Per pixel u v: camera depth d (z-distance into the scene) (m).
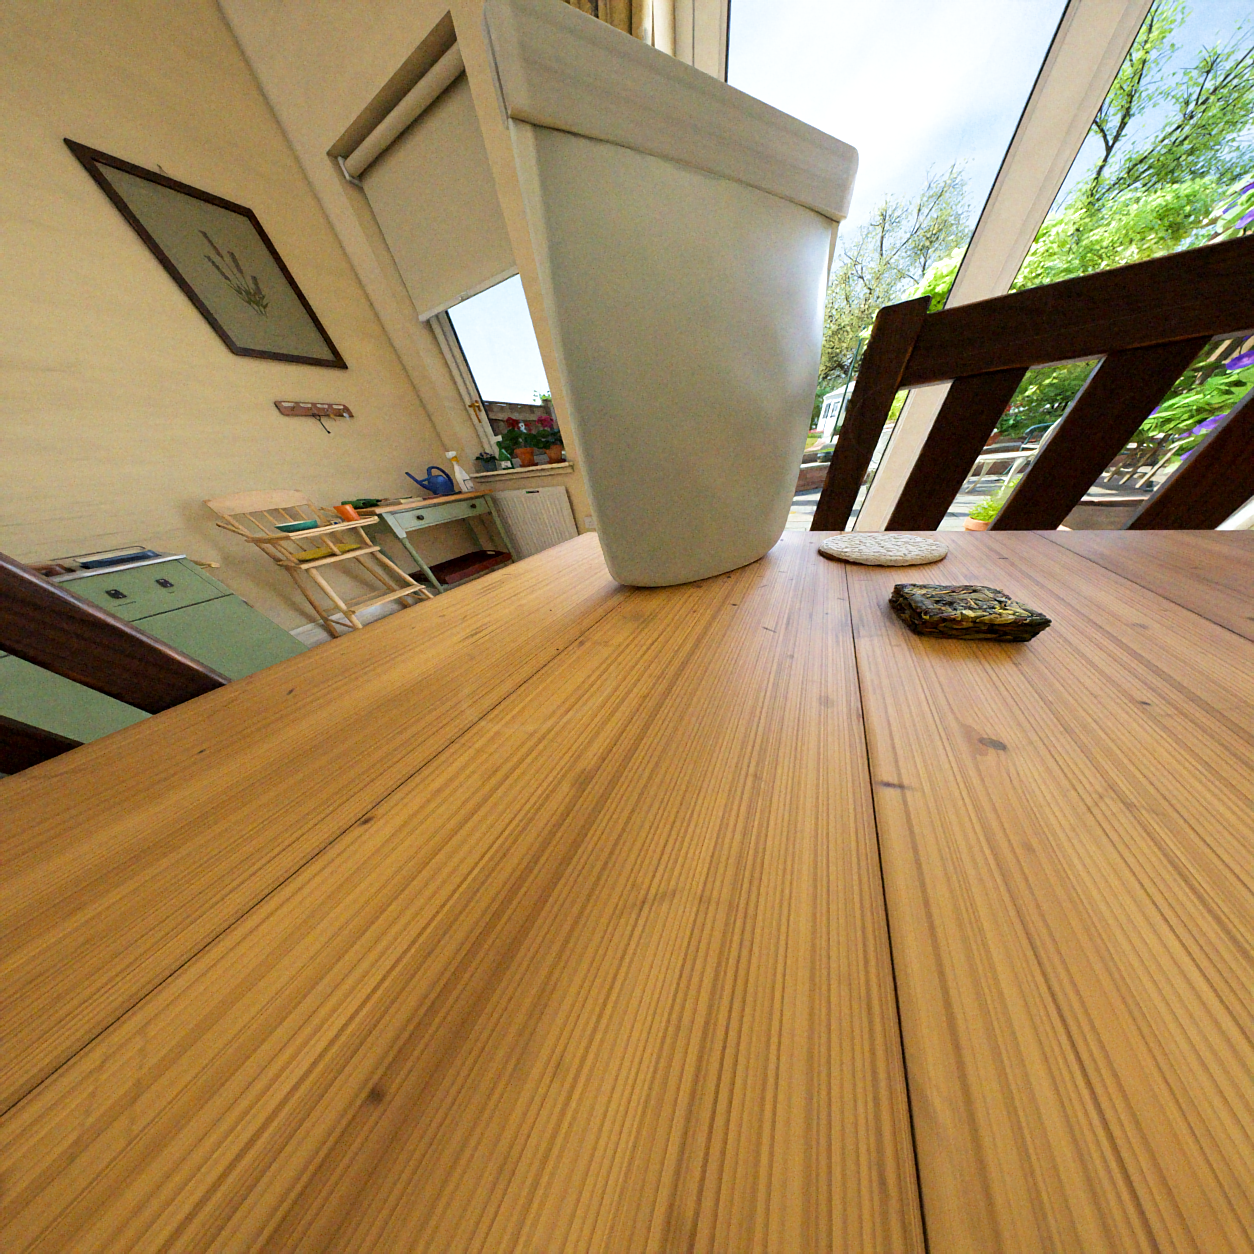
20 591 0.147
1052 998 0.058
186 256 1.105
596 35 0.102
